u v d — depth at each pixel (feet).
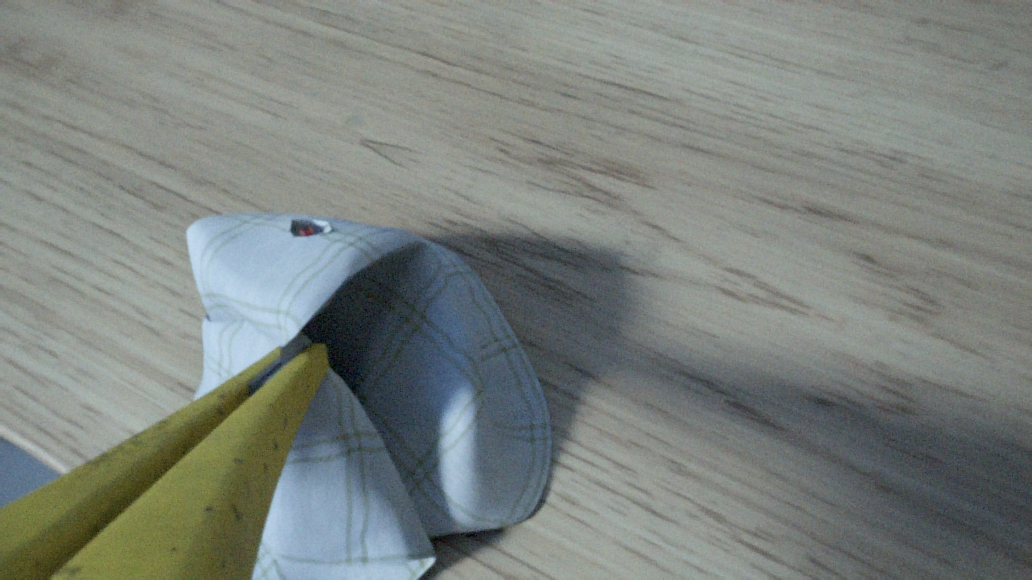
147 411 0.697
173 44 1.014
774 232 0.789
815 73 0.929
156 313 0.761
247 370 0.464
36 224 0.837
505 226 0.808
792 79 0.925
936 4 0.998
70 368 0.727
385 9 1.041
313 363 0.492
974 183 0.816
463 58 0.973
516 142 0.881
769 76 0.929
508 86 0.938
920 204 0.803
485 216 0.817
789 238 0.783
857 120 0.879
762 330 0.721
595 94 0.923
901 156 0.844
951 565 0.591
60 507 0.275
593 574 0.598
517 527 0.622
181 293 0.774
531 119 0.902
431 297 0.614
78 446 0.680
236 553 0.273
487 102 0.923
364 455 0.550
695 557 0.602
